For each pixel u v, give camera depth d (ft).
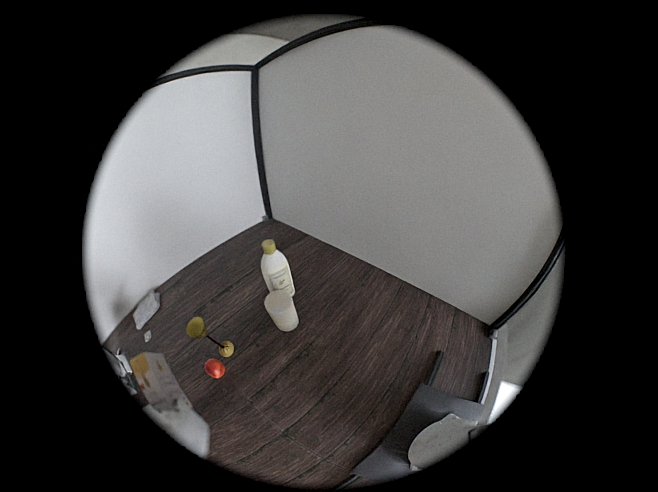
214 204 2.027
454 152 0.774
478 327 1.119
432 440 0.284
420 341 1.179
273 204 2.756
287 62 0.919
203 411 0.569
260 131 1.918
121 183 0.625
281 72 1.066
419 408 0.634
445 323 1.273
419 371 0.953
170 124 0.849
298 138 1.635
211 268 1.939
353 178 1.532
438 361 0.933
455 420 0.349
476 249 1.005
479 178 0.730
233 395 0.794
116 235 0.766
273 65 1.007
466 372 0.784
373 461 0.318
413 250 1.507
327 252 2.199
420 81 0.544
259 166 2.268
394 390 0.865
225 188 2.061
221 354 1.068
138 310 1.054
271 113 1.603
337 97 1.053
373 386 0.923
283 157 1.970
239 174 2.139
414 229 1.389
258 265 2.004
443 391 0.729
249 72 1.114
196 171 1.554
